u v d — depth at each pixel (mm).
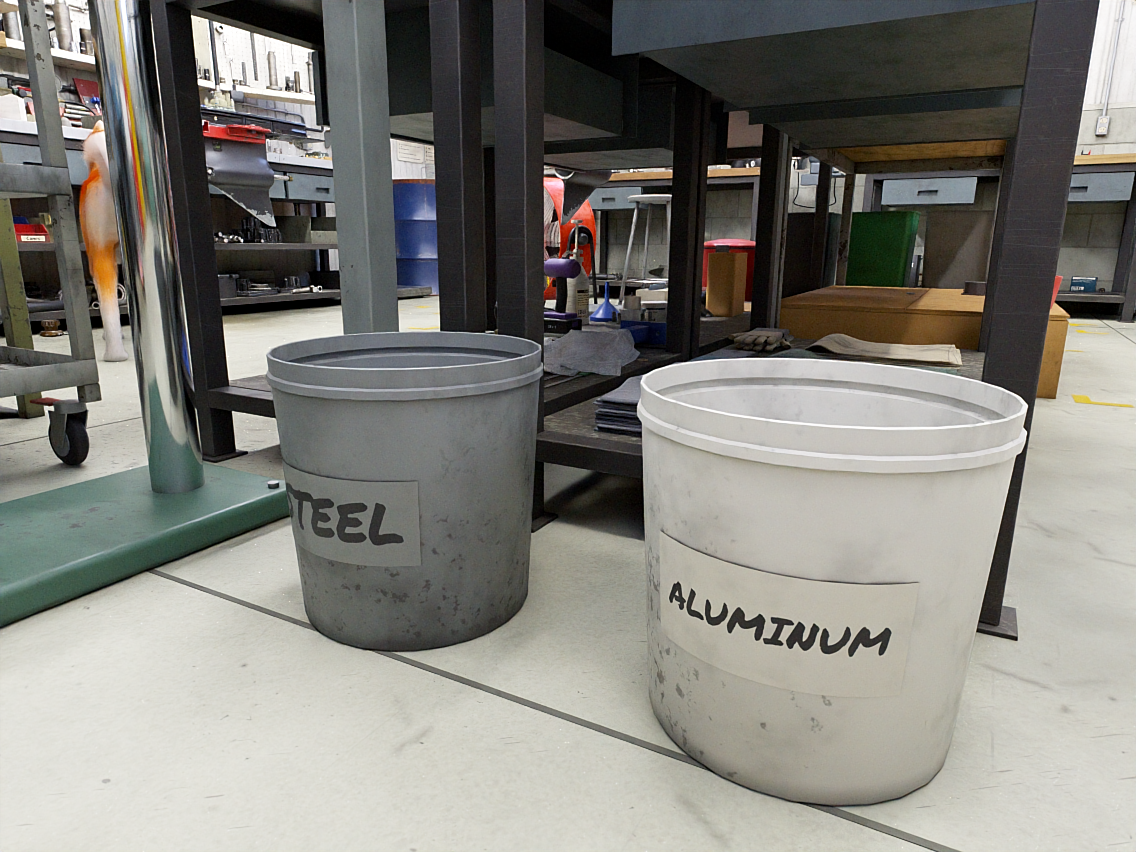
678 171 1808
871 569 499
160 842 523
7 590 808
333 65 999
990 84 1189
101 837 527
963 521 504
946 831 537
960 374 1567
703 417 524
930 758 571
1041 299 732
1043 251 723
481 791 574
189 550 995
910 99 1428
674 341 1903
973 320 2110
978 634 809
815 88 1228
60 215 1267
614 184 5339
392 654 761
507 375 738
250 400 1345
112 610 850
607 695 696
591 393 1470
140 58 980
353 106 996
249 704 679
